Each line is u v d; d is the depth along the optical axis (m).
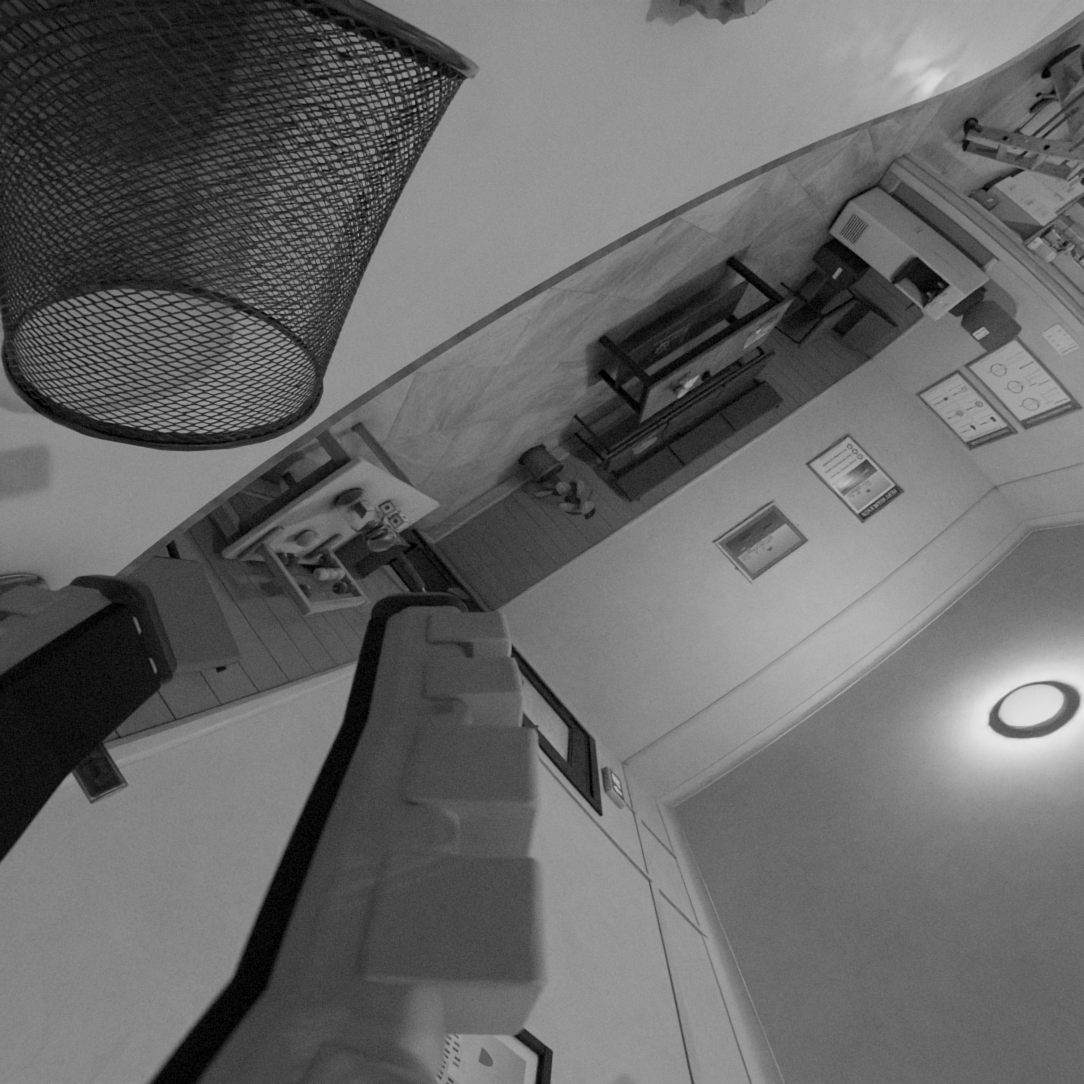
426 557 3.167
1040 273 1.985
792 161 1.714
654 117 0.166
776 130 0.211
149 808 0.539
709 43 0.137
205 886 0.513
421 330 0.217
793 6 0.130
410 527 3.299
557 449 3.675
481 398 2.185
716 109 0.177
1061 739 1.518
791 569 3.392
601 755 2.962
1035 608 2.402
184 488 0.212
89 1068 0.284
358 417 1.726
